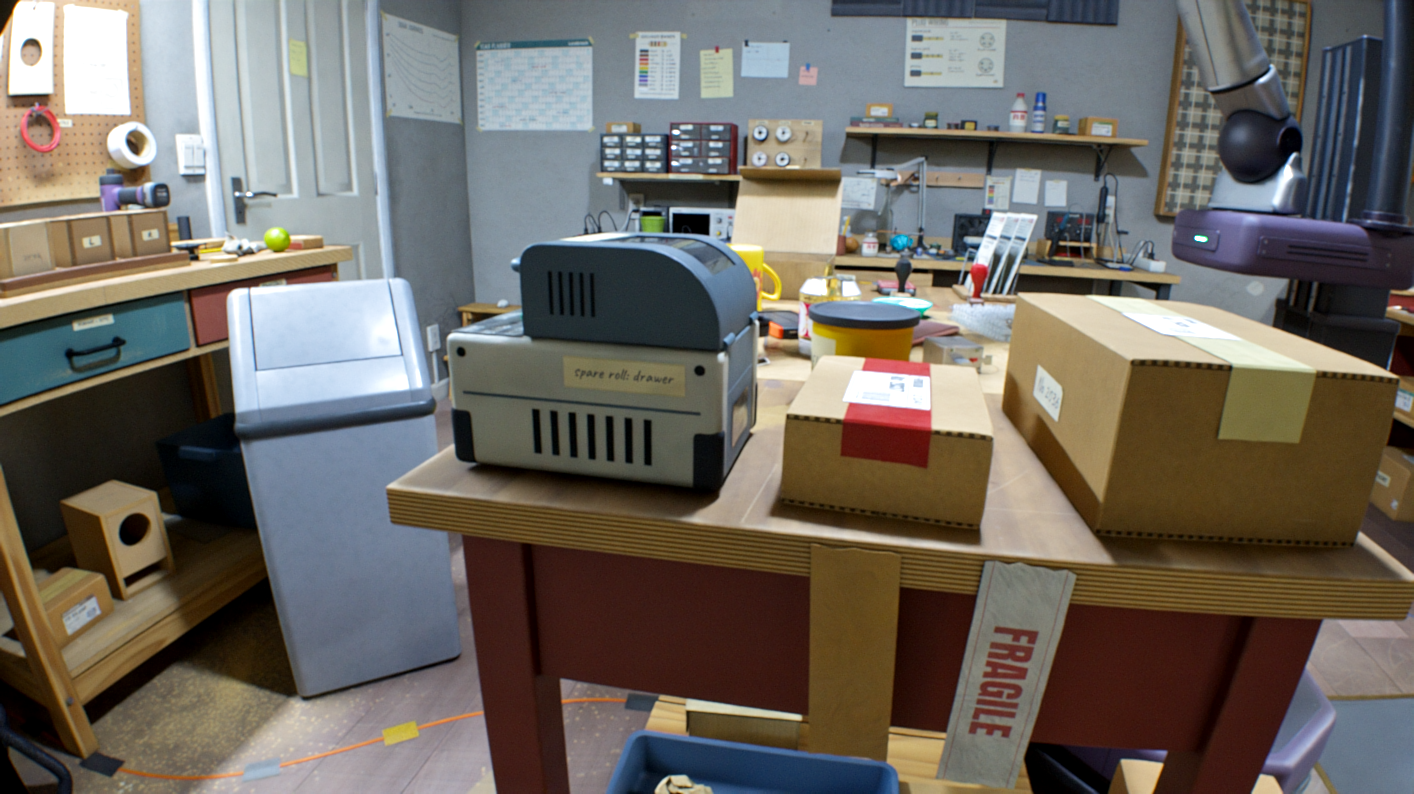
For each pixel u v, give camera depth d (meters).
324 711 1.330
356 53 2.557
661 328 0.392
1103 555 0.357
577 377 0.410
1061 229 2.549
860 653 0.389
